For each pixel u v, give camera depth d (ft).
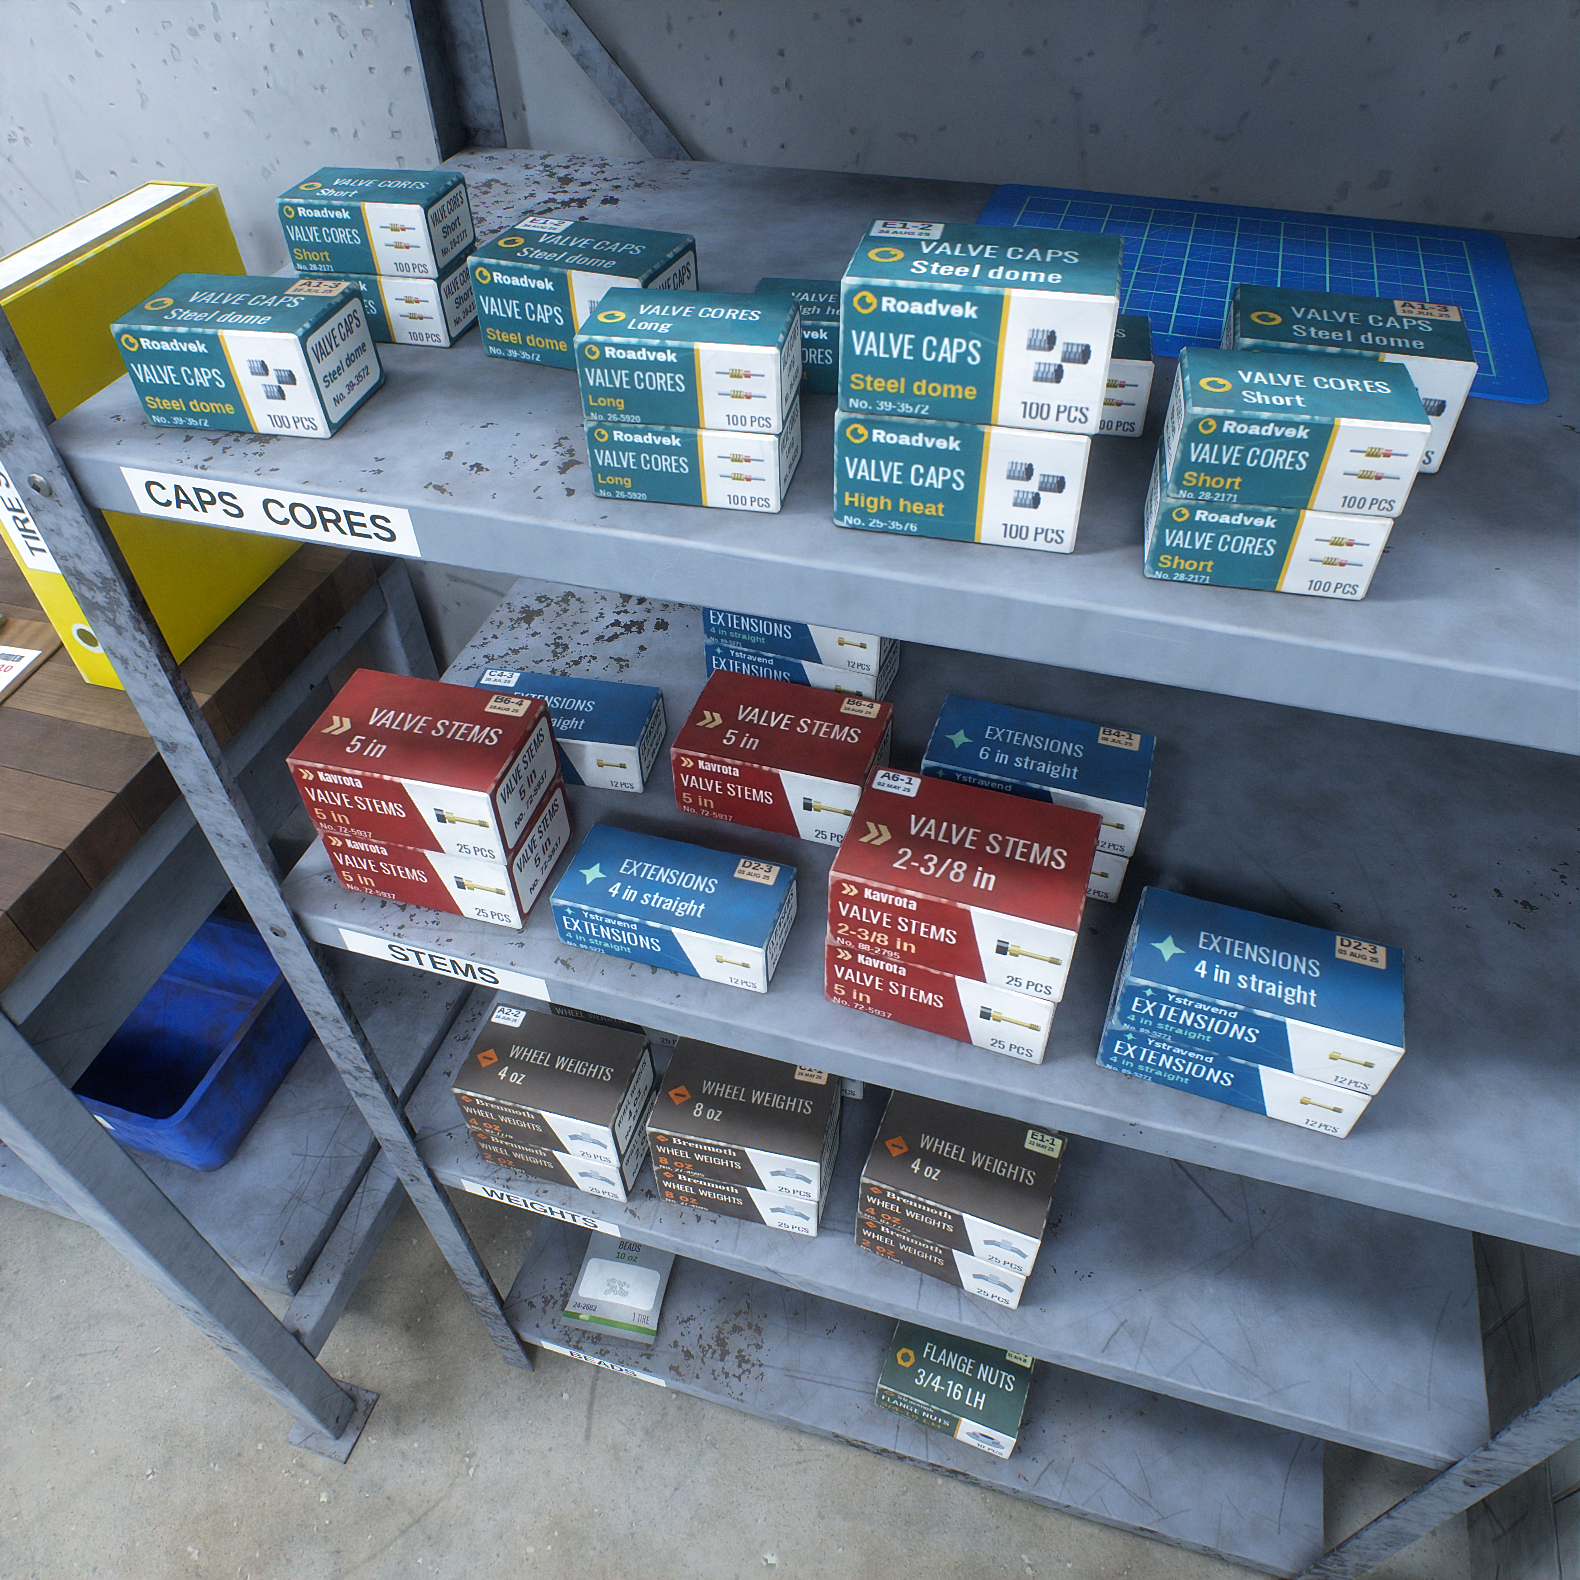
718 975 2.347
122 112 3.014
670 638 3.169
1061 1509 3.907
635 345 1.415
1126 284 2.042
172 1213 3.203
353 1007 4.932
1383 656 1.326
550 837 2.530
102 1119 4.216
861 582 1.469
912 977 2.171
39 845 2.587
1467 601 1.386
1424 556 1.454
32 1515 4.212
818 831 2.601
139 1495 4.260
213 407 1.719
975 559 1.466
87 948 2.740
